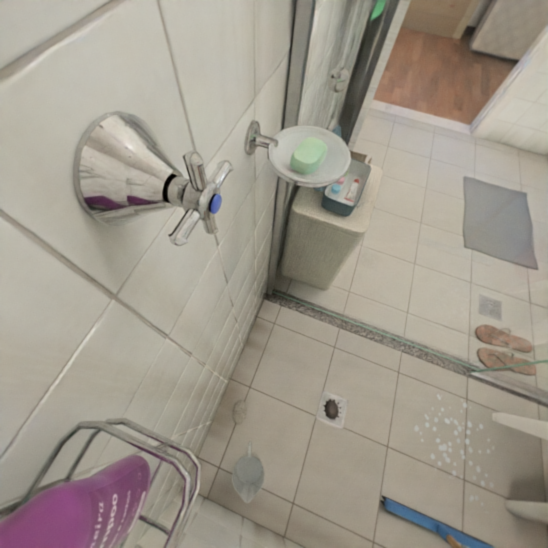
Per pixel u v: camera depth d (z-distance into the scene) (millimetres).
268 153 378
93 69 143
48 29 118
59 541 129
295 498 1005
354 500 1010
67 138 142
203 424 908
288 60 437
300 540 952
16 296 146
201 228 342
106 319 225
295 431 1104
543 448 1114
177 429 587
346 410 1147
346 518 985
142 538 625
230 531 831
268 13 312
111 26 144
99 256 193
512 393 1205
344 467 1055
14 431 175
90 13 132
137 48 164
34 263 149
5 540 115
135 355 294
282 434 1097
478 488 1043
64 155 144
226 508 981
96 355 229
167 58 189
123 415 320
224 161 188
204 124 264
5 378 156
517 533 987
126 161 159
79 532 140
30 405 180
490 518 1003
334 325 1312
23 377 168
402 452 1087
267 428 1104
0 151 117
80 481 163
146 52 171
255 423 1110
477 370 1189
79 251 175
